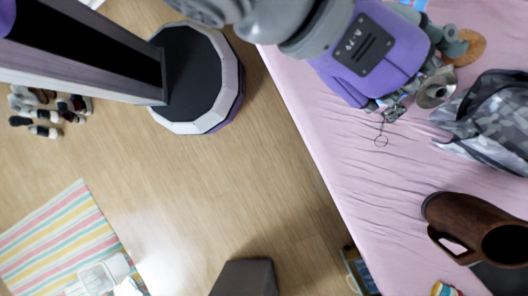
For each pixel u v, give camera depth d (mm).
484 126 467
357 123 539
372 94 179
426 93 477
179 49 922
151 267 1489
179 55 927
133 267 1519
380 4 138
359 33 141
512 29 443
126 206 1445
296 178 1161
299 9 109
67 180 1520
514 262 368
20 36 457
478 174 503
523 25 438
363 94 183
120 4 1210
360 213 576
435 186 526
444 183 521
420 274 571
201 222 1339
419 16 155
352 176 564
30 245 1717
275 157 1166
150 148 1328
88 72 609
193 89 939
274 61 560
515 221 351
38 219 1645
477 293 547
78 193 1512
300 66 546
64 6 543
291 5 108
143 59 826
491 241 429
